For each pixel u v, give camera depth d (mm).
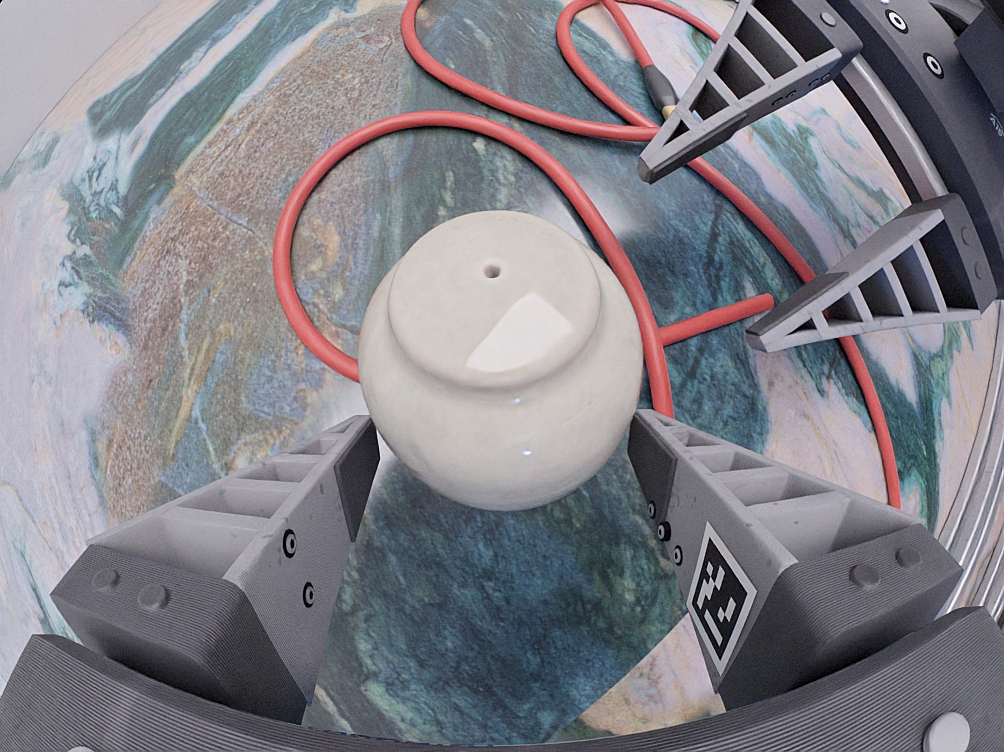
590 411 74
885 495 172
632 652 156
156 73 177
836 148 199
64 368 152
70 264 158
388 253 170
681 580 73
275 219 169
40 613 129
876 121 83
